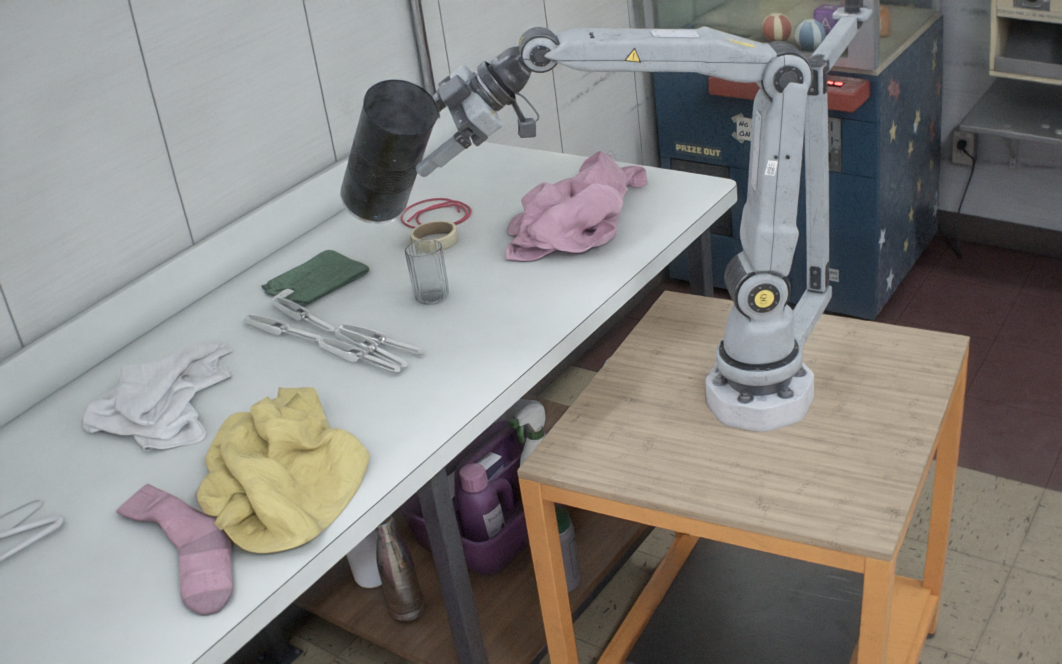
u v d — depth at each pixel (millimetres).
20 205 1791
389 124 1596
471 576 2307
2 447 1760
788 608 2078
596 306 1935
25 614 1399
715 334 2030
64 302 1904
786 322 1722
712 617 2085
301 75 2266
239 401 1804
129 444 1730
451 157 1539
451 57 2644
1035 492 2612
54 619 1387
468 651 1915
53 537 1540
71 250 1896
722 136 3319
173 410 1762
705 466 1709
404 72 2521
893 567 1527
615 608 2480
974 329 3266
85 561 1487
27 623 1383
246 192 2211
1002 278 3498
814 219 1870
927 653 2235
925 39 3257
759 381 1739
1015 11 3008
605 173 2225
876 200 3127
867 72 2953
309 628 2525
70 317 1920
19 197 1787
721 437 1766
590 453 1772
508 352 1840
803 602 2086
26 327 1846
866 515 1564
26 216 1805
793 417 1766
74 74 1826
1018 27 3205
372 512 1537
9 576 1471
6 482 1671
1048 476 2654
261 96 2190
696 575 2190
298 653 2453
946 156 3640
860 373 1868
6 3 1687
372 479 1587
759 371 1736
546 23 2933
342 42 2342
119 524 1553
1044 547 2445
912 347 1915
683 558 2380
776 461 1697
